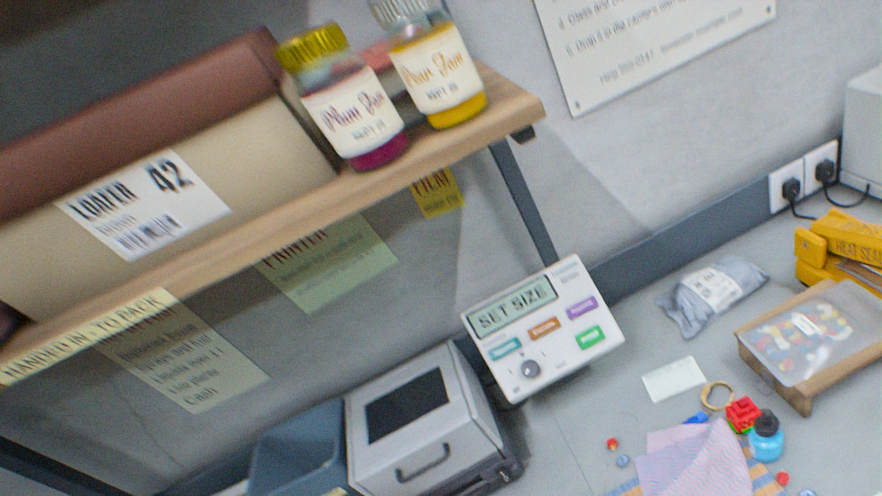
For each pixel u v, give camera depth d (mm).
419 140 494
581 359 812
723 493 690
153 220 454
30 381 741
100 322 437
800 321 754
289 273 794
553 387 951
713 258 1073
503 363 803
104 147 408
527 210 825
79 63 564
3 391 735
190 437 900
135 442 864
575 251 987
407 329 943
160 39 578
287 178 478
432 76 445
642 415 849
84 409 797
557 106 803
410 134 518
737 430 744
